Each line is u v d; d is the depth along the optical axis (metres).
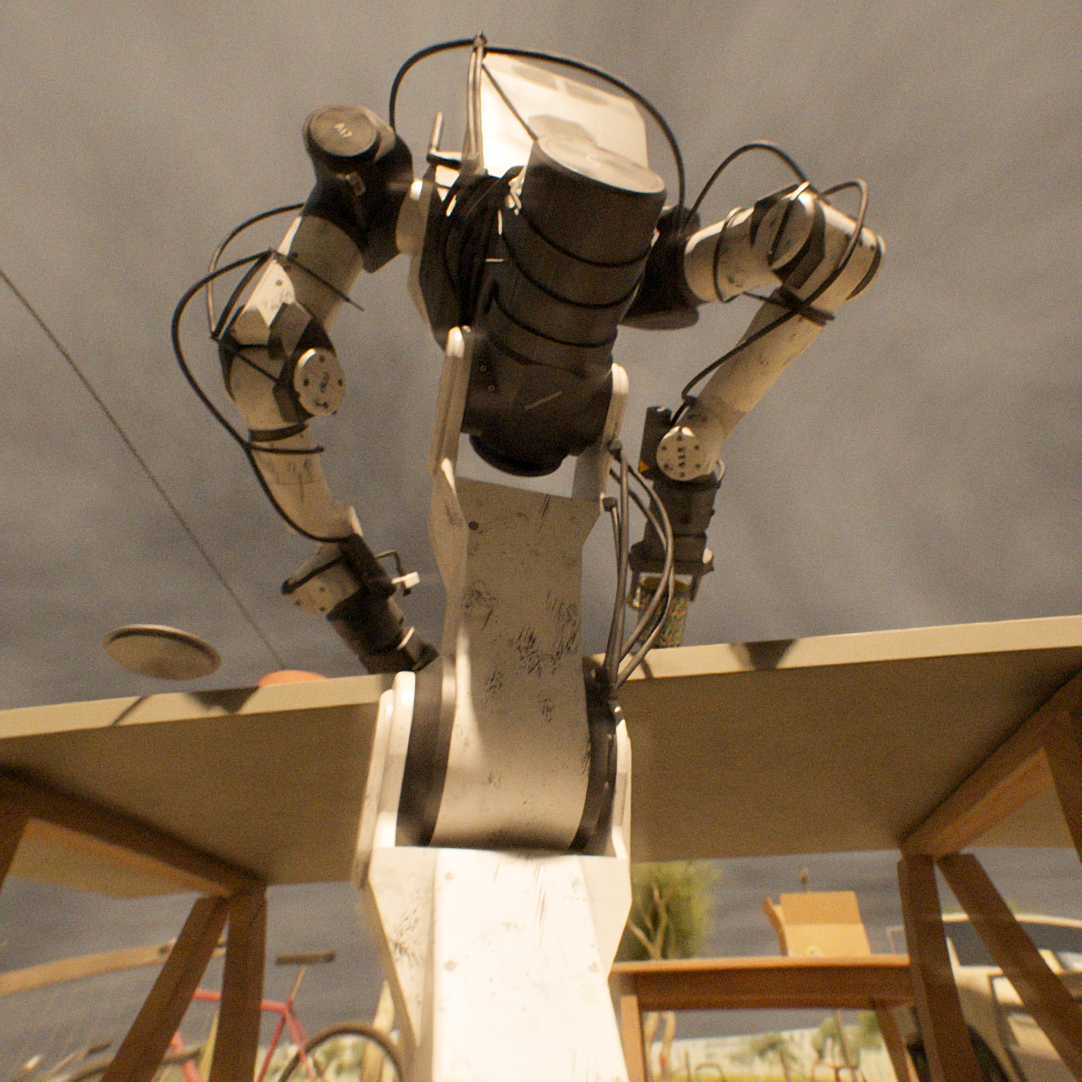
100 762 0.828
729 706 0.750
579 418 0.641
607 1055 0.373
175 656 0.964
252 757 0.831
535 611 0.563
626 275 0.561
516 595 0.565
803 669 0.683
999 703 0.756
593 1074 0.363
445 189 0.793
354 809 1.000
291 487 0.842
